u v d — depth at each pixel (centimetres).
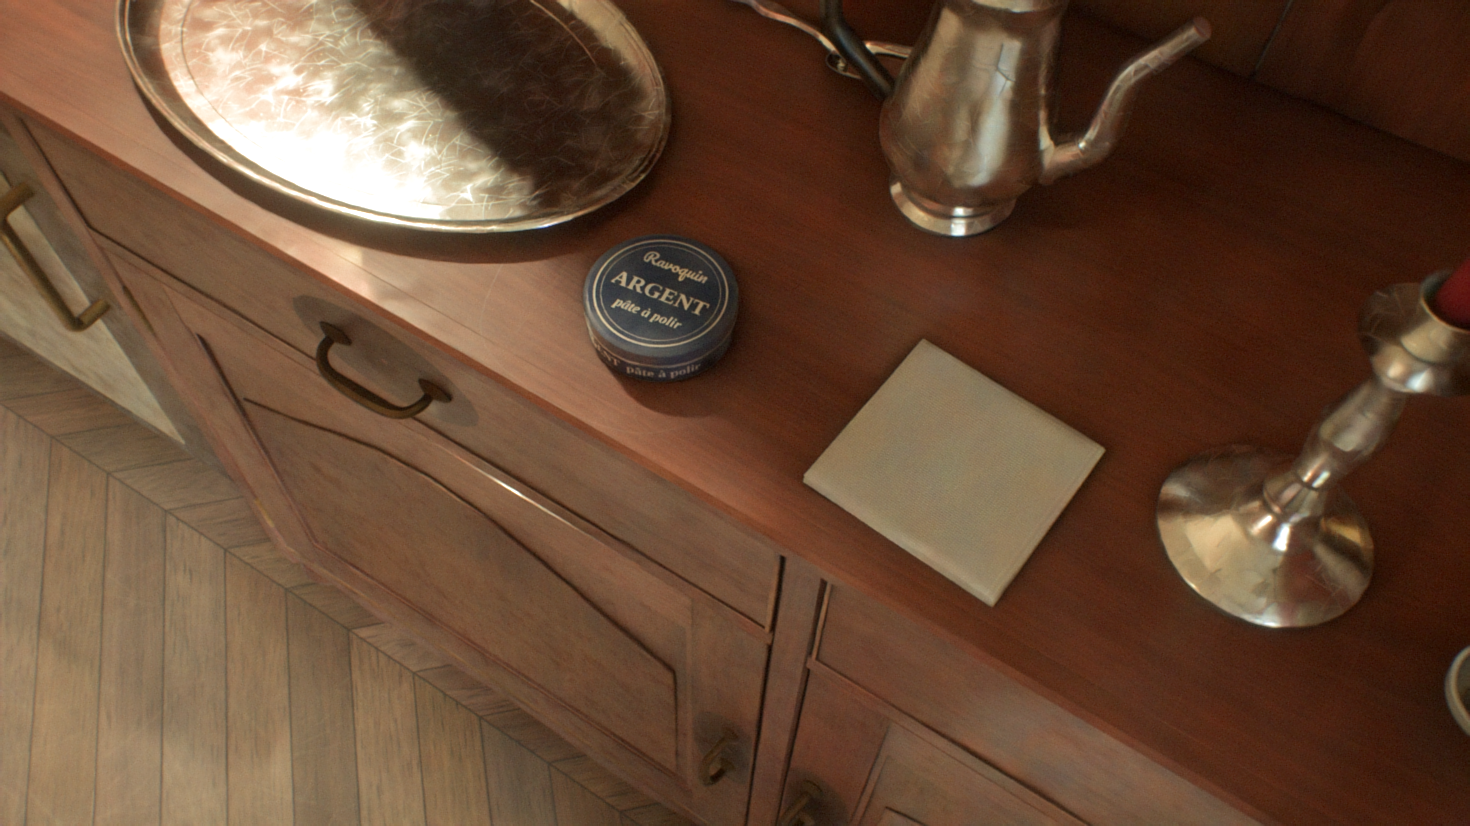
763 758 112.8
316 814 155.6
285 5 95.0
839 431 76.6
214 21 94.0
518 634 130.6
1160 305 81.7
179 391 132.1
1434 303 54.7
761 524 73.4
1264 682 68.8
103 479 179.2
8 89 90.6
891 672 83.1
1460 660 66.7
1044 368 79.1
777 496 74.3
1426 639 70.1
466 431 94.5
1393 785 66.1
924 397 77.0
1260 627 70.4
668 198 86.1
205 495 178.0
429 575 133.1
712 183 86.9
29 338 169.4
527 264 83.1
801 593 81.7
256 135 88.3
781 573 82.6
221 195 85.9
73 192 103.9
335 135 88.4
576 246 83.9
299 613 168.9
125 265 110.7
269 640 167.0
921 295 82.0
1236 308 81.6
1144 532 73.3
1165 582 71.7
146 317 119.0
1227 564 70.4
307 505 139.9
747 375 78.7
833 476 74.2
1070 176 79.9
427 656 165.9
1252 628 70.3
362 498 125.4
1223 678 68.9
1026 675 68.8
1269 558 69.9
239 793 156.9
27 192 121.9
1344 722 67.7
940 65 74.1
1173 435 76.7
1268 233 84.7
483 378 79.6
